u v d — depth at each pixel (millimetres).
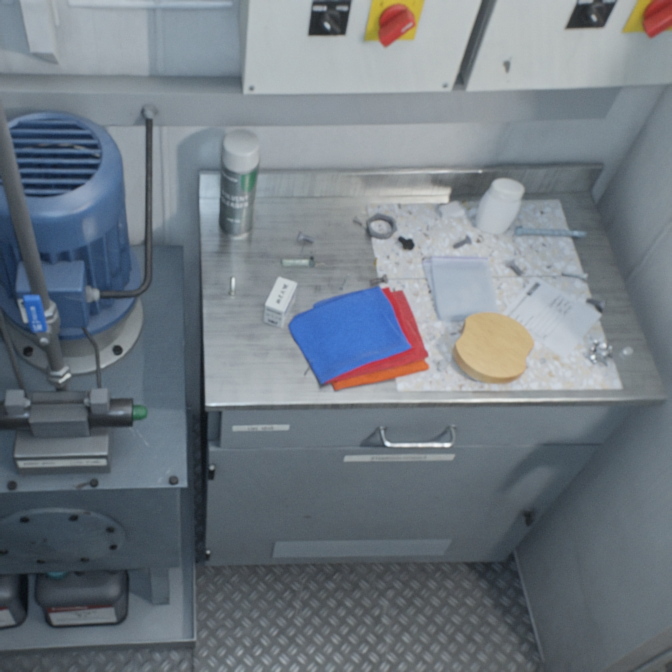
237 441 1526
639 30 1211
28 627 2030
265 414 1449
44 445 1410
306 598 2090
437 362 1450
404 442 1552
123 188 1329
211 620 2054
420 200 1652
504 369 1400
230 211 1536
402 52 1216
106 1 1314
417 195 1659
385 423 1491
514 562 2160
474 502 1781
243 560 2014
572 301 1528
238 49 1391
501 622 2080
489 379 1402
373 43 1201
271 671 1998
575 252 1590
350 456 1588
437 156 1600
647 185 1549
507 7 1170
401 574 2131
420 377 1433
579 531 1818
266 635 2040
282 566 2130
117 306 1488
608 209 1679
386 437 1534
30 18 1278
